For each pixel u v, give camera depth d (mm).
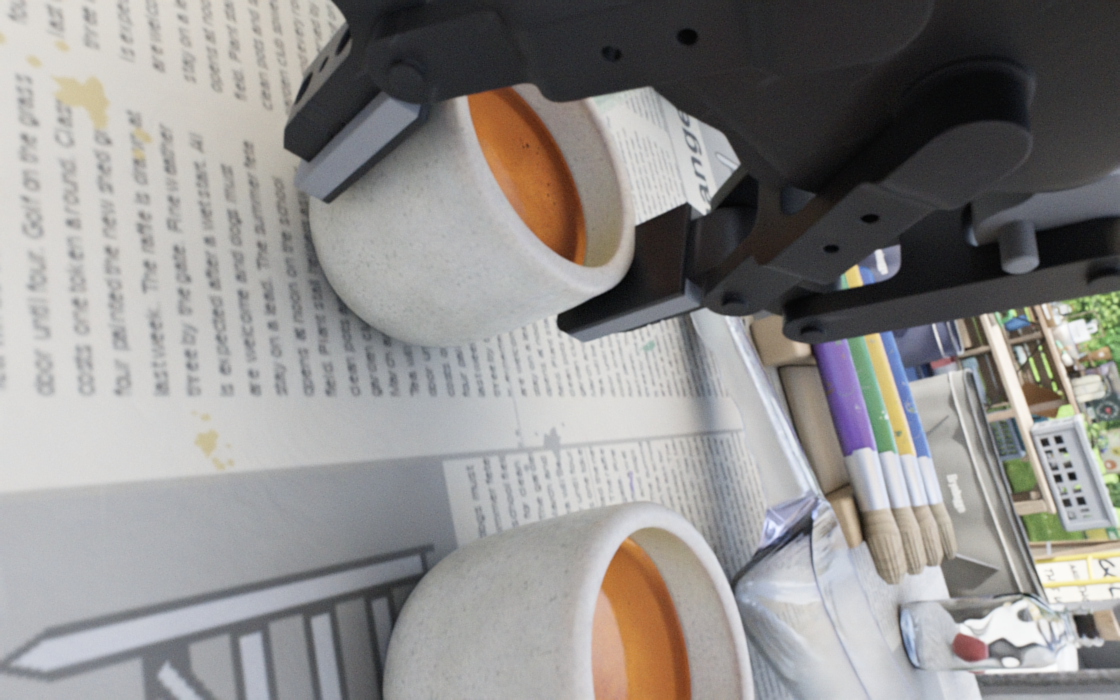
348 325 166
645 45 82
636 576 148
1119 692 1607
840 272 117
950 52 83
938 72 85
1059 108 88
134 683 112
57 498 111
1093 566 4516
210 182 148
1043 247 117
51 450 112
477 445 188
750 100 95
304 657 134
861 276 468
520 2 85
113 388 122
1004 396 6341
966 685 505
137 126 139
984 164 87
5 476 106
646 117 346
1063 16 77
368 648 145
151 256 134
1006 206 116
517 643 112
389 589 153
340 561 146
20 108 123
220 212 148
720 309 144
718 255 140
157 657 115
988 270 121
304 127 121
